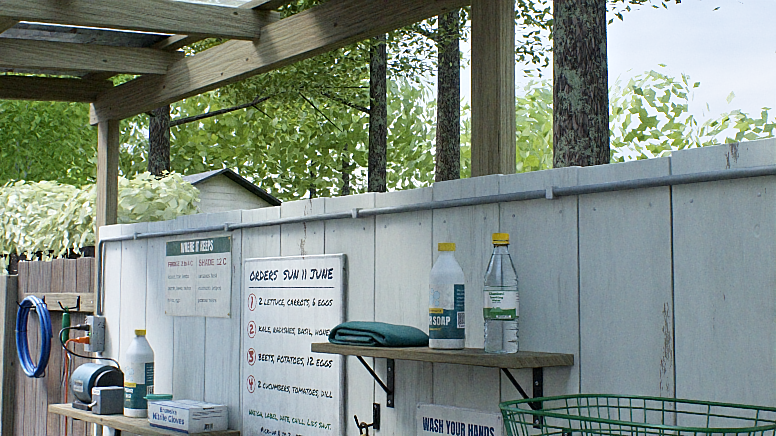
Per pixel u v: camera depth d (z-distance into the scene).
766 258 1.511
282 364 2.535
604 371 1.741
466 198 2.020
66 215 5.405
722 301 1.566
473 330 2.006
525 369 1.889
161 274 3.127
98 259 3.484
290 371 2.504
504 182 1.958
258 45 2.761
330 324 2.378
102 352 3.459
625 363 1.707
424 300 2.129
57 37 3.067
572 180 1.821
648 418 1.664
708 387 1.578
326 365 2.383
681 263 1.629
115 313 3.389
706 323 1.586
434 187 2.122
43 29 2.959
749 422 1.519
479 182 2.014
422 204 2.124
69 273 3.971
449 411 2.045
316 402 2.408
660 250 1.662
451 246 1.955
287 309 2.529
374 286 2.271
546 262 1.861
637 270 1.697
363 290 2.300
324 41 2.506
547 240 1.861
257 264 2.655
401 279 2.193
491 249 1.977
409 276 2.172
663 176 1.651
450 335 1.922
